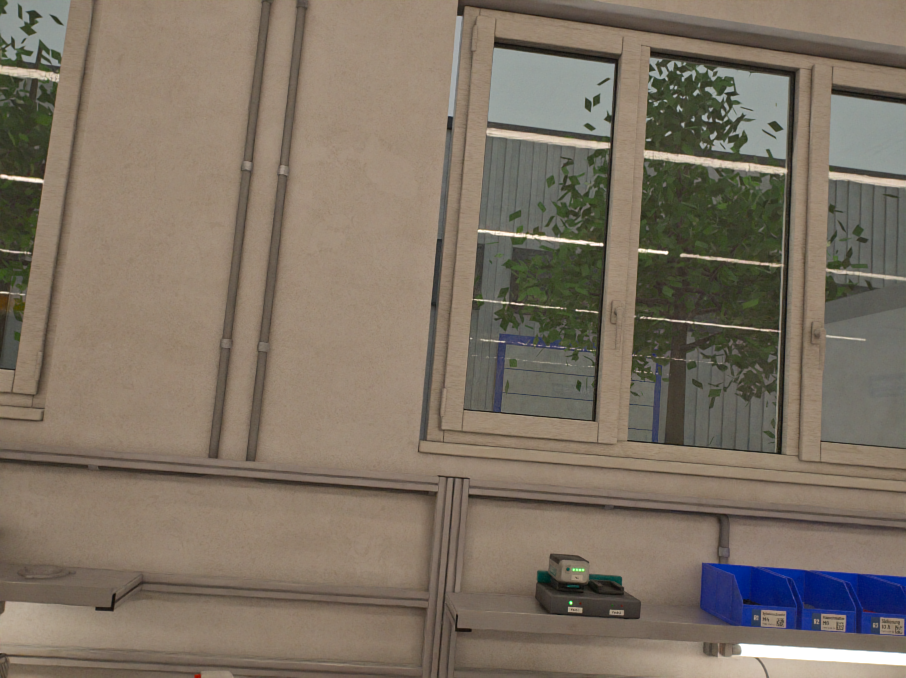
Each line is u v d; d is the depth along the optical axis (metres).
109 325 2.168
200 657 2.044
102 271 2.181
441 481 2.162
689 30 2.562
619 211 2.486
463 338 2.386
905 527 2.307
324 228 2.265
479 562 2.219
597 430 2.406
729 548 2.280
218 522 2.148
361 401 2.227
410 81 2.341
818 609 1.997
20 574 1.894
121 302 2.178
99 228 2.192
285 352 2.216
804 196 2.590
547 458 2.254
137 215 2.208
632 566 2.268
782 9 2.510
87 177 2.202
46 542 2.092
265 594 2.078
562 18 2.555
